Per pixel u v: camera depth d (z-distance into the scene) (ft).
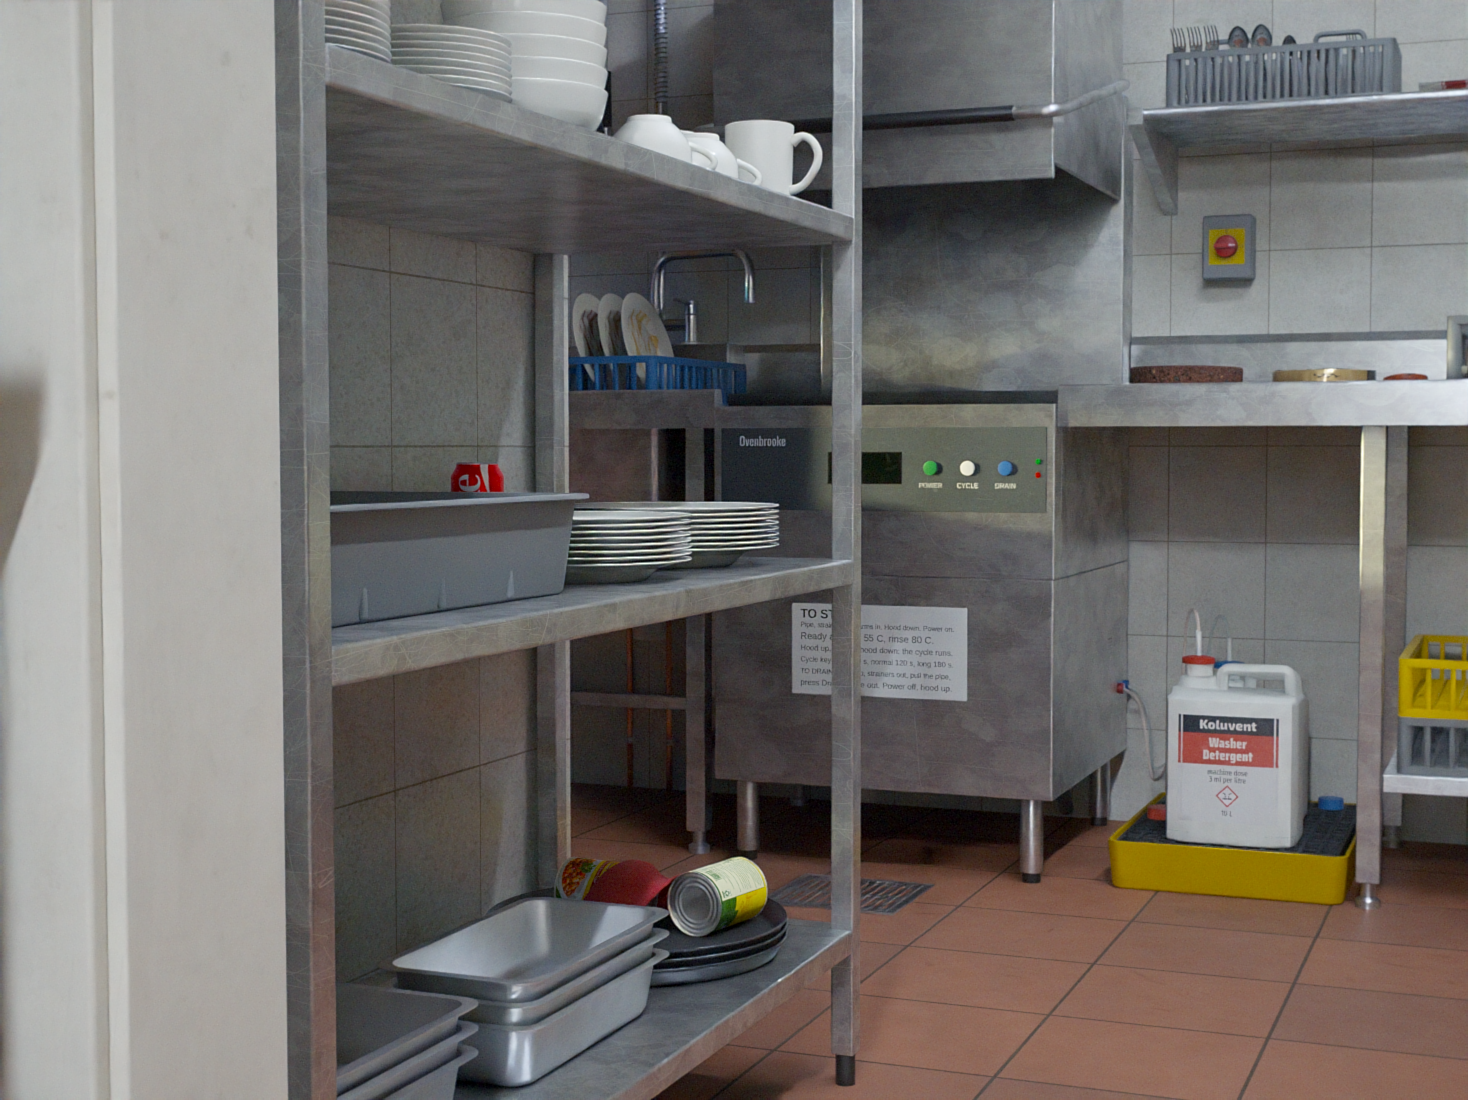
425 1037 5.603
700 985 7.318
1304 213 13.373
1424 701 11.713
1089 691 12.743
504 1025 6.088
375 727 7.506
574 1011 6.349
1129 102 13.590
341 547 5.030
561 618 5.687
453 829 8.059
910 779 12.164
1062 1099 8.047
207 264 3.834
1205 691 11.882
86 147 3.570
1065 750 12.134
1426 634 12.828
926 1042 8.819
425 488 7.809
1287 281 13.436
